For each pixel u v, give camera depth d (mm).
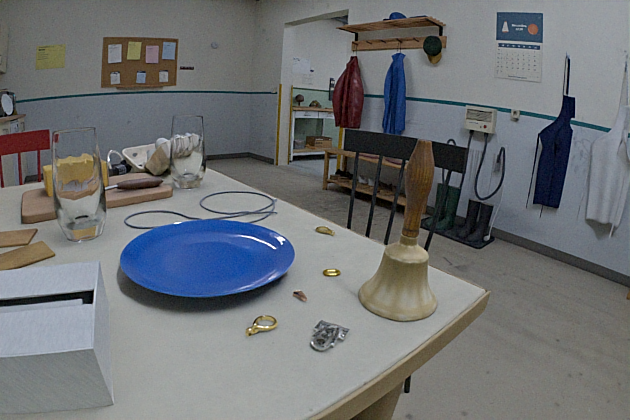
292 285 355
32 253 343
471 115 2600
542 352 1251
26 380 143
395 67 3092
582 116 1938
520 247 2481
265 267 370
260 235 444
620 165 1710
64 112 3671
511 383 1094
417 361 266
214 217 539
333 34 6102
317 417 194
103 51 3752
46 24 3124
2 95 2563
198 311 295
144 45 4097
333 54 6241
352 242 477
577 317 1486
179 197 633
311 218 564
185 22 4364
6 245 354
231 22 4809
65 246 386
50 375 151
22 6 2807
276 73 4795
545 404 955
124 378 203
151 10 3989
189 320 281
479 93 2593
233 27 4858
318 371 235
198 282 333
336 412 205
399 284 307
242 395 206
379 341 272
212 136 5206
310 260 415
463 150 844
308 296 336
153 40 4154
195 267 363
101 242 412
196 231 447
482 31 2433
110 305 283
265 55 4951
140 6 3869
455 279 381
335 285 360
